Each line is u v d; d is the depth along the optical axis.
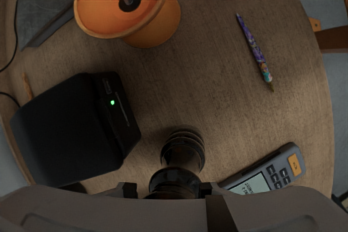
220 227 0.057
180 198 0.134
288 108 0.285
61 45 0.292
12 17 0.279
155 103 0.305
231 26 0.262
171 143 0.247
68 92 0.191
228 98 0.291
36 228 0.052
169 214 0.084
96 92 0.222
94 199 0.091
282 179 0.297
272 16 0.248
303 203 0.080
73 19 0.277
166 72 0.290
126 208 0.087
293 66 0.266
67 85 0.190
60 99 0.191
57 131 0.197
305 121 0.287
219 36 0.268
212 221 0.063
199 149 0.246
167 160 0.226
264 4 0.244
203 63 0.281
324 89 0.267
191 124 0.308
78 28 0.281
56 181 0.207
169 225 0.074
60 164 0.204
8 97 0.313
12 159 0.307
